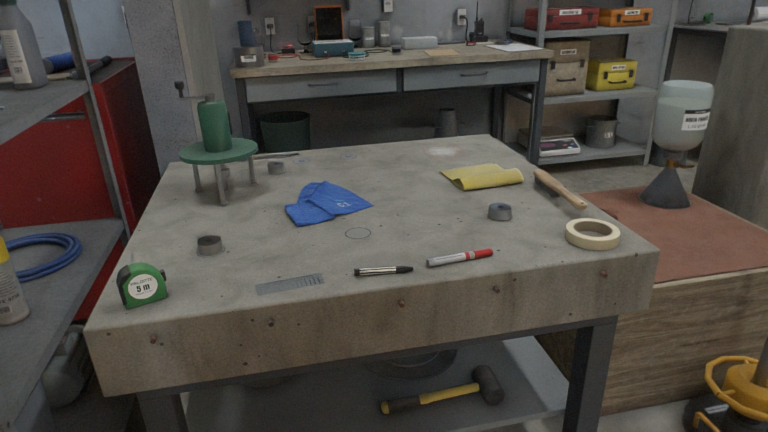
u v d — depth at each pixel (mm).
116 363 915
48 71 1895
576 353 1256
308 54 3068
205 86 1953
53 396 1524
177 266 1066
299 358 990
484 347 1576
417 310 1003
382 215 1265
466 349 1570
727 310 1528
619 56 3747
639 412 1611
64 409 1560
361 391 1423
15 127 1087
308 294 956
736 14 3825
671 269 1513
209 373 962
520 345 1579
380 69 2769
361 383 1451
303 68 2665
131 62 2146
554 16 3313
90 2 2969
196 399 1415
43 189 1731
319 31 3161
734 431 1476
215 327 927
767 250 1598
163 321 902
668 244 1652
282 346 972
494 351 1558
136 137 1979
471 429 1305
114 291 986
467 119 3719
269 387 1448
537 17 3200
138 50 1608
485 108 3714
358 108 3526
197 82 1762
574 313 1088
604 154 3527
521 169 1532
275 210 1312
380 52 3046
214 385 1023
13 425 952
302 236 1174
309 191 1416
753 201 1882
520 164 1573
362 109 3535
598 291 1078
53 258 1480
